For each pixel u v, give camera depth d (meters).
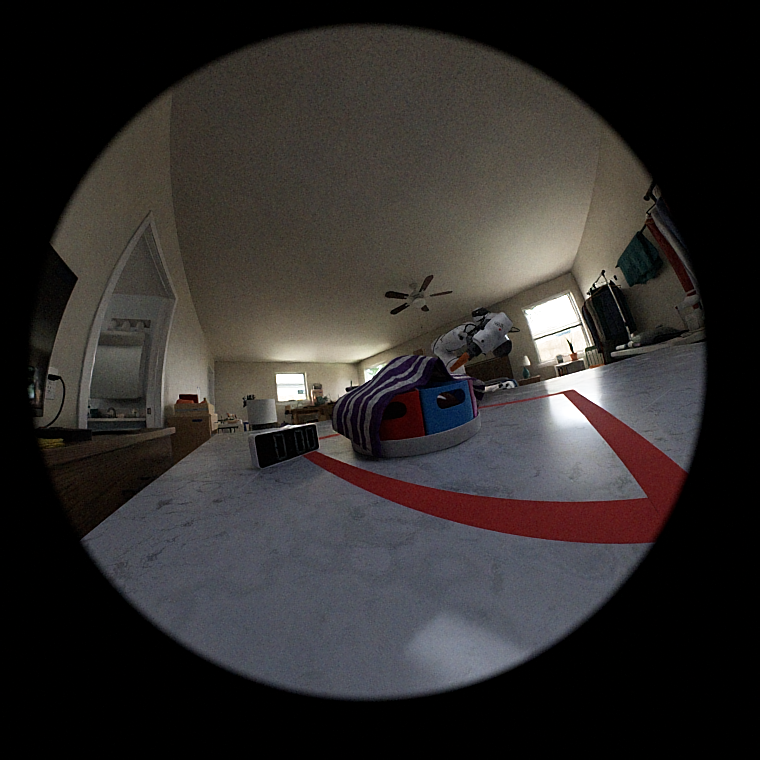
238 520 0.100
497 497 0.096
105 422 0.582
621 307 0.848
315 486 0.181
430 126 0.561
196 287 1.542
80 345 0.215
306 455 0.325
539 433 0.173
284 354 4.807
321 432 0.627
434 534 0.081
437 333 4.670
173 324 1.213
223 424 1.747
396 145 0.705
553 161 0.548
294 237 1.396
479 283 2.596
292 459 0.300
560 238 1.361
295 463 0.275
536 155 0.563
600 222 0.757
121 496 0.123
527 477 0.102
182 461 0.236
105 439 0.123
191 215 0.788
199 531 0.074
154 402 0.897
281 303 2.444
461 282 2.557
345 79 0.294
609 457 0.063
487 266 2.131
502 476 0.121
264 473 0.223
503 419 0.301
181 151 0.361
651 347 0.369
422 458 0.229
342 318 3.345
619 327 0.883
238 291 1.901
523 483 0.098
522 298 2.920
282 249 1.499
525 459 0.131
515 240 1.562
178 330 1.365
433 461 0.208
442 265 2.123
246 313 2.437
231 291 1.853
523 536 0.053
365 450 0.294
